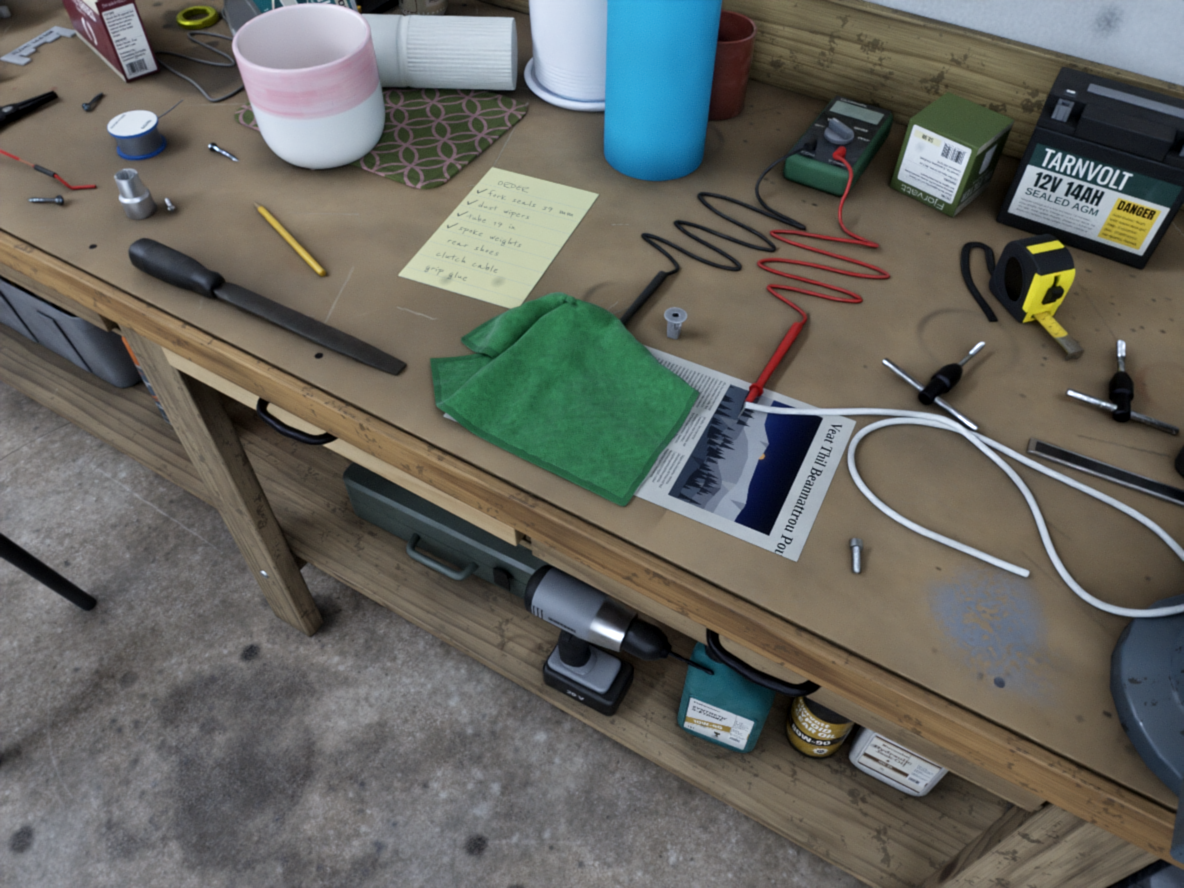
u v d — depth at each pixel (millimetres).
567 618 1104
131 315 828
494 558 1310
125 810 1390
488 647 1314
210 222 898
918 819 1163
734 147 999
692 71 866
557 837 1377
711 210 922
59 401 1614
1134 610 604
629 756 1461
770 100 1067
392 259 864
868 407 748
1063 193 860
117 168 958
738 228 903
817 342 797
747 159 984
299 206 917
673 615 804
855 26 987
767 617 619
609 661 1243
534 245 879
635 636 1086
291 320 792
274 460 1533
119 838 1363
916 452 717
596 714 1250
